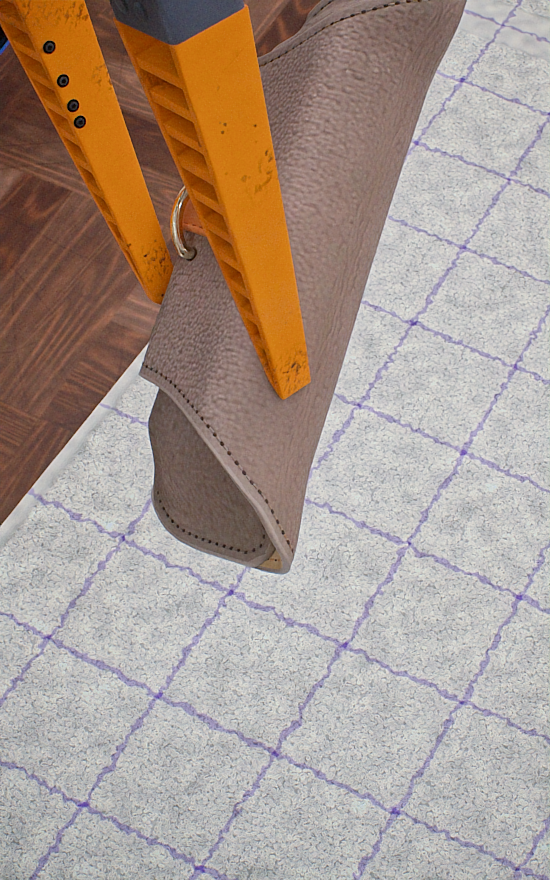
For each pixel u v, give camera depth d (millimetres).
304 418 410
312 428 413
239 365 406
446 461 682
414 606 641
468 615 637
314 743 606
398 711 613
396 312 731
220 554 429
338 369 418
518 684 618
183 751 605
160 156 800
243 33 328
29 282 753
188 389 415
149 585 650
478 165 785
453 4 424
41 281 753
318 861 577
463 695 616
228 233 362
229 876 574
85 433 696
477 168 783
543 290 736
